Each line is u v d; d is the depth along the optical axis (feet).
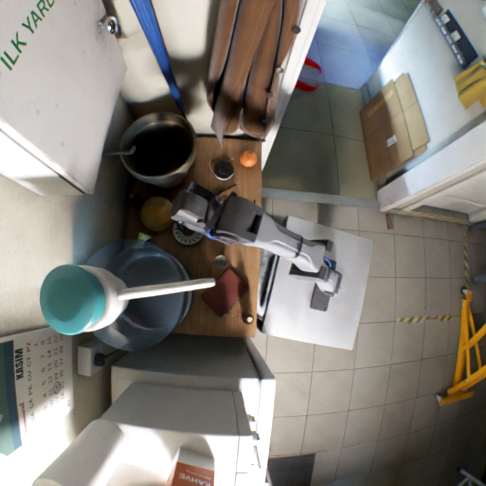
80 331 0.983
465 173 3.141
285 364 5.065
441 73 3.162
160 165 3.058
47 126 0.865
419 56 3.629
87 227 2.088
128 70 2.055
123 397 1.946
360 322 5.240
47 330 1.482
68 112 0.994
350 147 5.919
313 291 2.998
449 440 4.689
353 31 6.810
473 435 4.680
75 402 1.771
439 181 3.600
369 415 4.878
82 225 1.995
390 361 5.102
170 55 1.900
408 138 4.352
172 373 2.427
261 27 1.153
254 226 1.548
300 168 5.763
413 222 5.666
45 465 1.184
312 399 4.945
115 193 2.652
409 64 4.004
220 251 2.954
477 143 2.611
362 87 6.160
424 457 4.622
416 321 5.263
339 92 6.216
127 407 1.775
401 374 5.049
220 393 2.284
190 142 2.617
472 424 4.752
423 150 4.013
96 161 1.368
